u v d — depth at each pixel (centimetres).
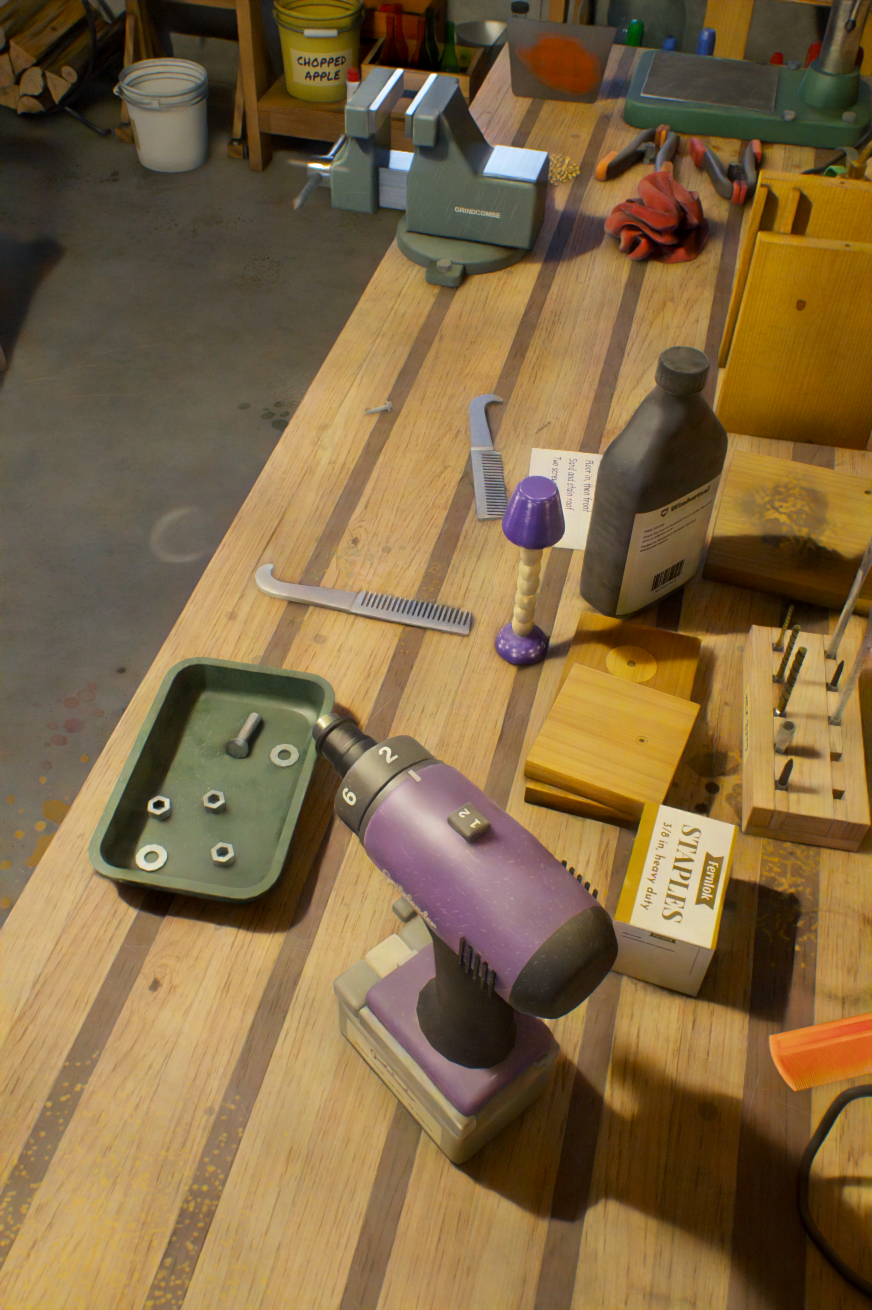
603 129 164.4
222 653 95.2
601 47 164.1
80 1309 62.7
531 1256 65.2
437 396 120.1
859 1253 65.7
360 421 116.8
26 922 78.2
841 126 159.3
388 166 135.3
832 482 109.3
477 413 117.2
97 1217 65.9
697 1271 64.9
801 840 83.9
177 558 235.1
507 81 174.8
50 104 357.5
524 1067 64.5
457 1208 66.8
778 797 82.7
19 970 75.9
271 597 99.7
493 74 176.4
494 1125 67.1
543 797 84.9
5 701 208.7
